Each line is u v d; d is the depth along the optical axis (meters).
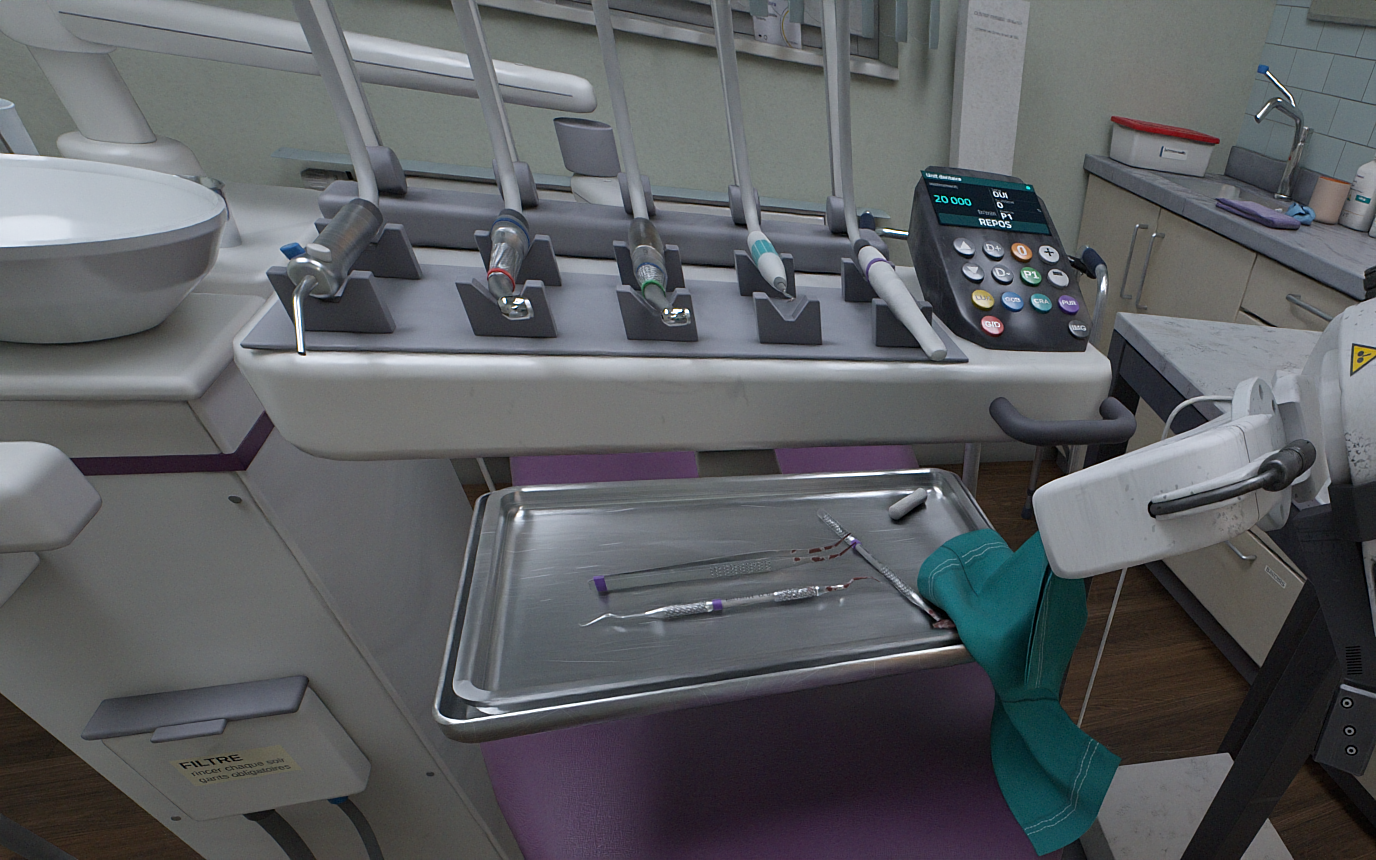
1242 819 0.581
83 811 1.089
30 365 0.508
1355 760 0.309
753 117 1.595
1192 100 1.933
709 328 0.468
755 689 0.347
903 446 1.045
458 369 0.389
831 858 0.423
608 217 0.529
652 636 0.364
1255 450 0.242
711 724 0.520
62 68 0.666
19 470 0.351
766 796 0.462
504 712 0.311
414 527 0.915
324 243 0.370
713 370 0.440
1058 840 0.455
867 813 0.457
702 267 0.568
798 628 0.387
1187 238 1.620
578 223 0.520
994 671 0.390
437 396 0.391
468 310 0.393
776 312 0.455
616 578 0.380
